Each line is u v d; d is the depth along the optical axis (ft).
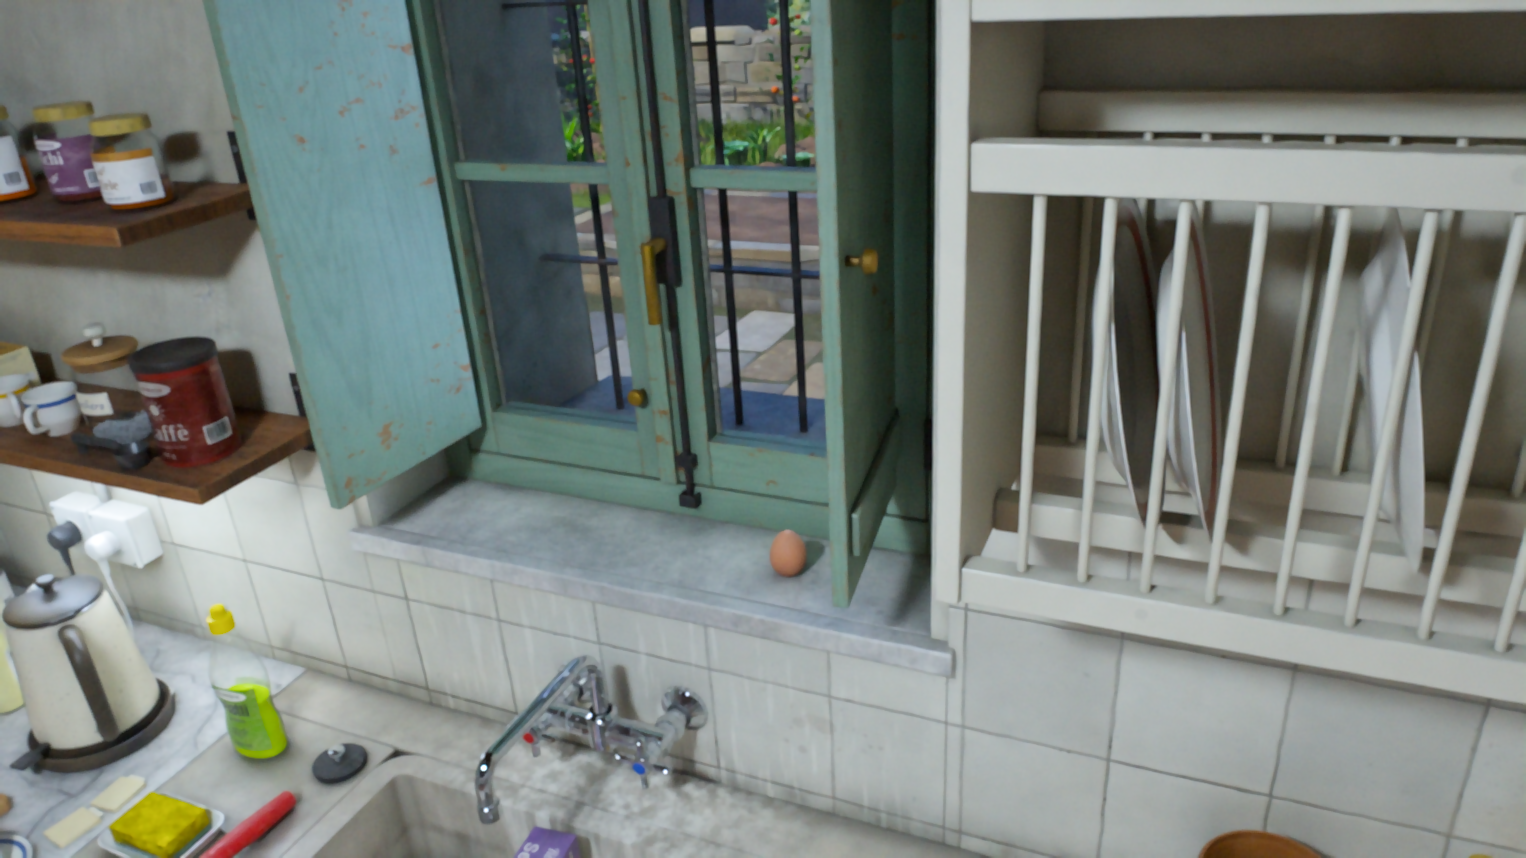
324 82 3.729
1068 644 3.415
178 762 4.627
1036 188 2.114
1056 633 3.416
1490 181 1.800
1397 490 2.178
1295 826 3.349
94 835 4.256
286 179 3.652
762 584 4.027
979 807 3.842
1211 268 2.809
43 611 4.441
